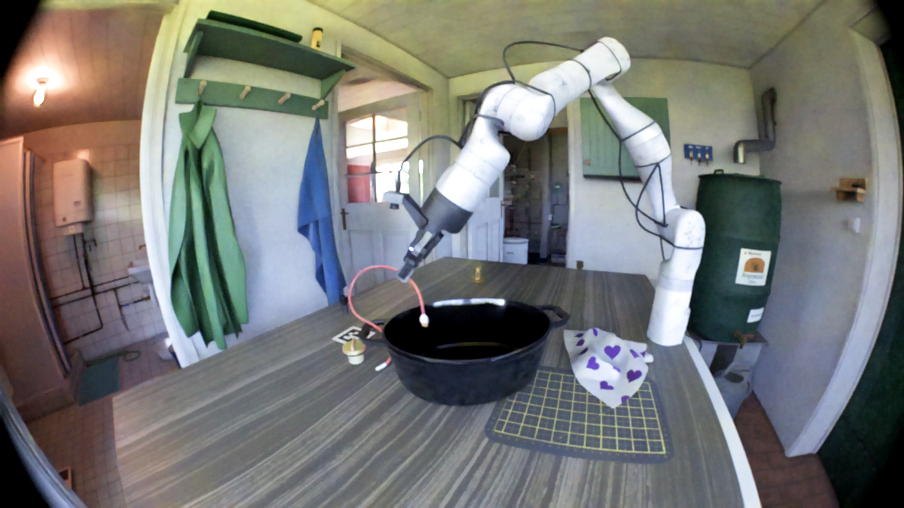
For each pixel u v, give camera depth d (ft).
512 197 14.963
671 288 1.682
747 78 3.374
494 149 1.203
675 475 0.706
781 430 1.884
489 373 1.271
